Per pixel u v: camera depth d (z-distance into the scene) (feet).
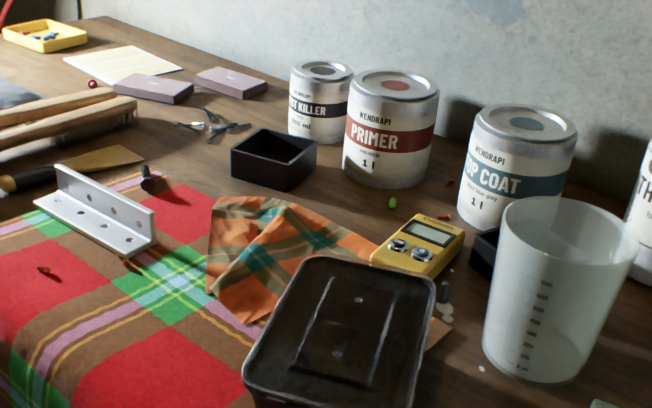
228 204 2.488
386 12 3.226
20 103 3.134
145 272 2.112
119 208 2.267
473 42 2.987
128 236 2.239
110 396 1.658
